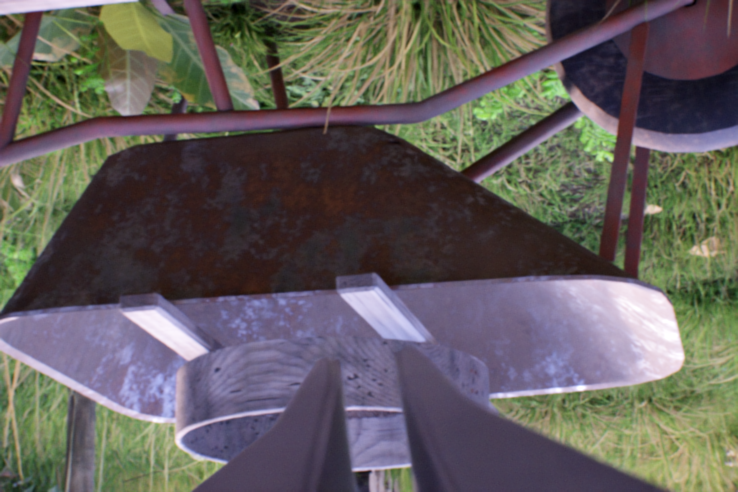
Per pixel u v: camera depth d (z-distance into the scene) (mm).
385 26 2399
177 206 1879
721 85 1965
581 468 145
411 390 180
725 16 1992
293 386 1806
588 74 2012
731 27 1986
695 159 3021
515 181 3063
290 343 1823
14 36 2064
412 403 175
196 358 1900
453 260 1747
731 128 1952
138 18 2108
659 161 3010
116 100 2301
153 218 1873
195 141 1958
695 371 4646
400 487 6067
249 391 1823
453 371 1874
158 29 2114
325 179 1867
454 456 153
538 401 4902
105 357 2178
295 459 159
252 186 1880
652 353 2091
